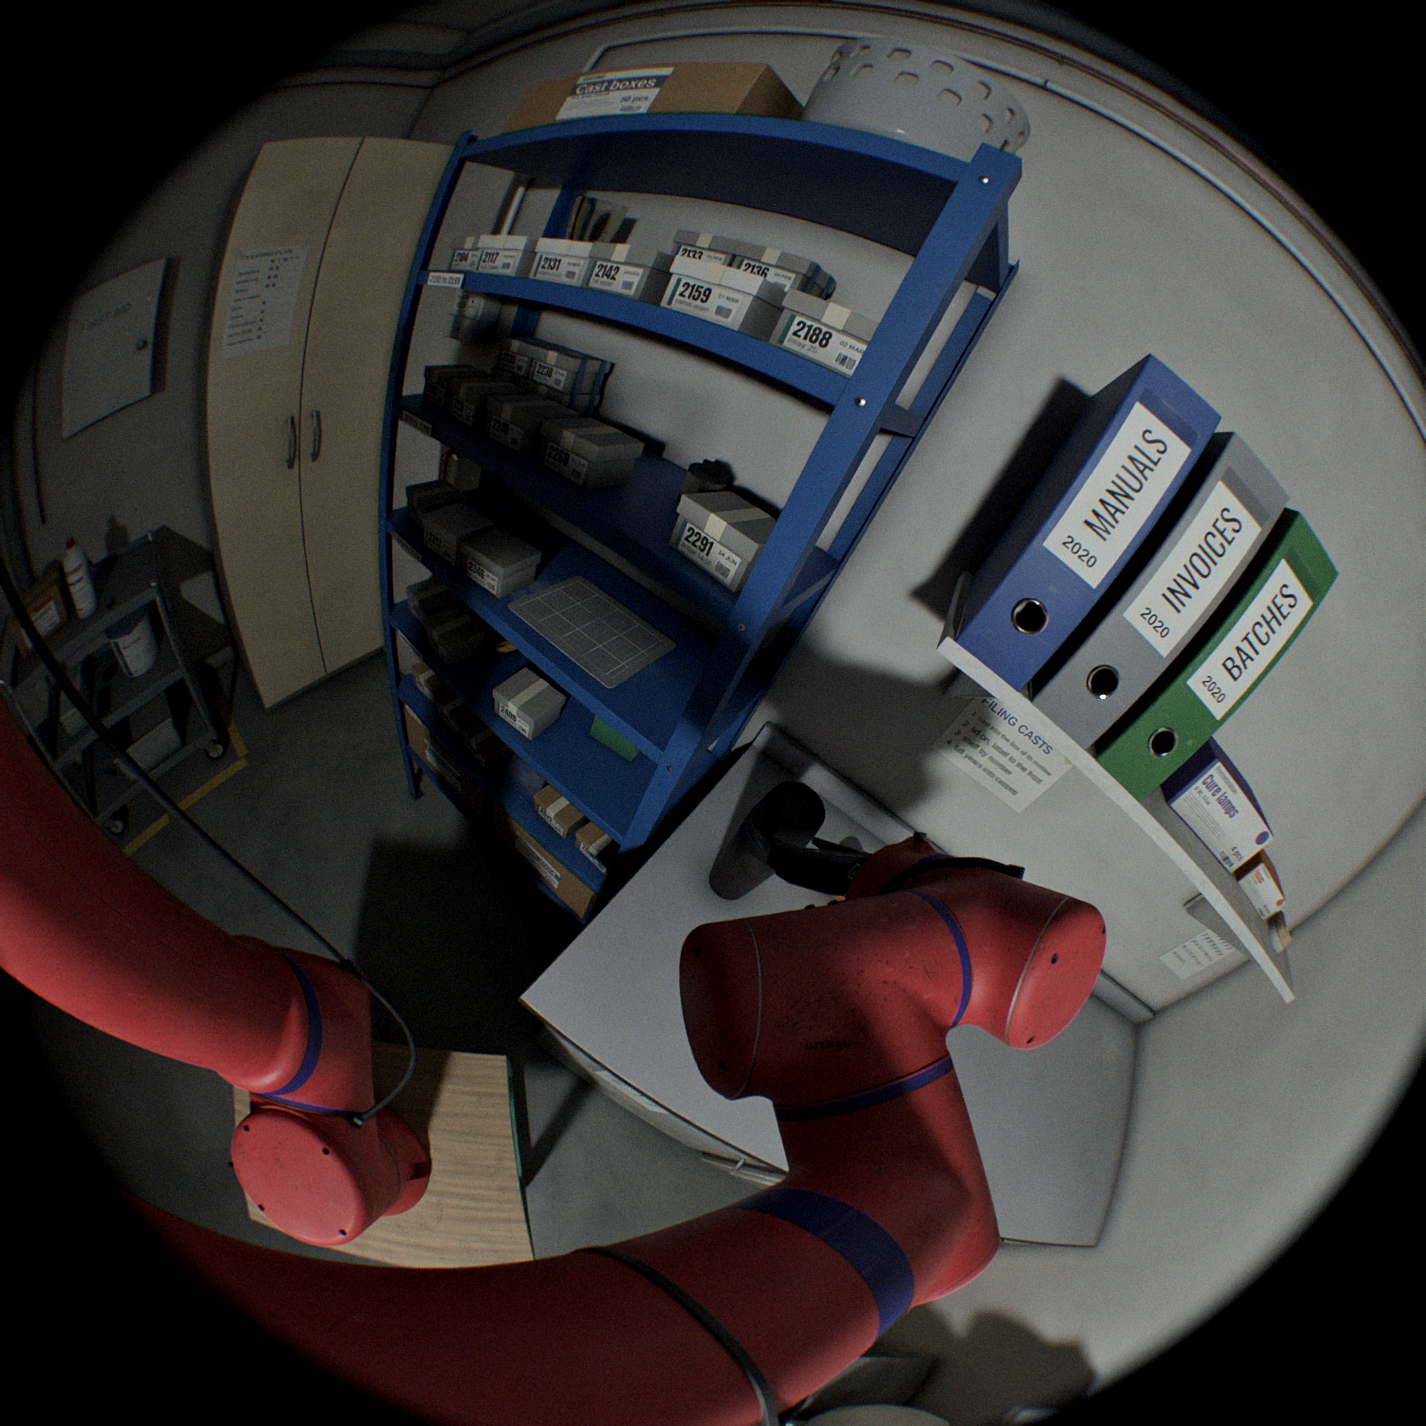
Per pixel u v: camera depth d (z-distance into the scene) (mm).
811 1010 190
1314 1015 260
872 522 662
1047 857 753
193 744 964
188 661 1062
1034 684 404
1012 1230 364
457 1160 397
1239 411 289
